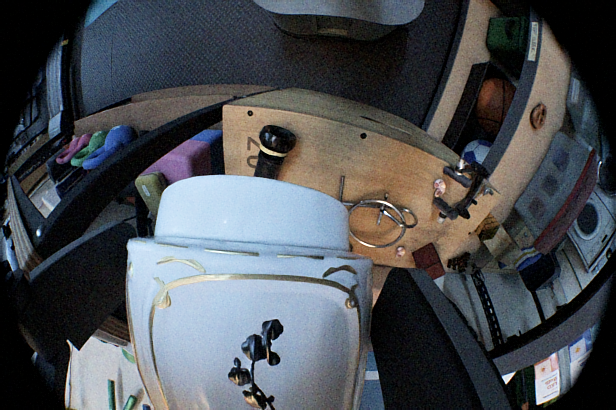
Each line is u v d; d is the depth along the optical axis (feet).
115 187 0.273
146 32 0.983
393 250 1.141
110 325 0.231
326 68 1.818
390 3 0.633
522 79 0.396
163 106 0.901
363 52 1.601
